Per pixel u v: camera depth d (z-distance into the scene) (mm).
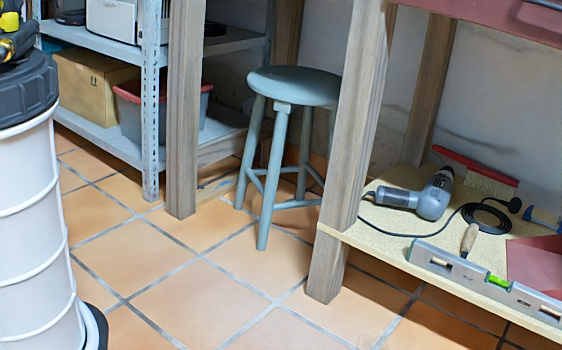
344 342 1054
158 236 1333
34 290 710
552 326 820
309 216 1513
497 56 1247
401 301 1193
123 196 1495
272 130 1680
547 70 1169
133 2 1317
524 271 975
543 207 1287
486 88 1297
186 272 1213
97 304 1064
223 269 1243
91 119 1663
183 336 1018
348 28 1510
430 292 1233
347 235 1051
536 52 1173
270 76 1273
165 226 1380
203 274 1214
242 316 1097
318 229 1095
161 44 1372
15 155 610
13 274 670
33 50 683
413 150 1384
